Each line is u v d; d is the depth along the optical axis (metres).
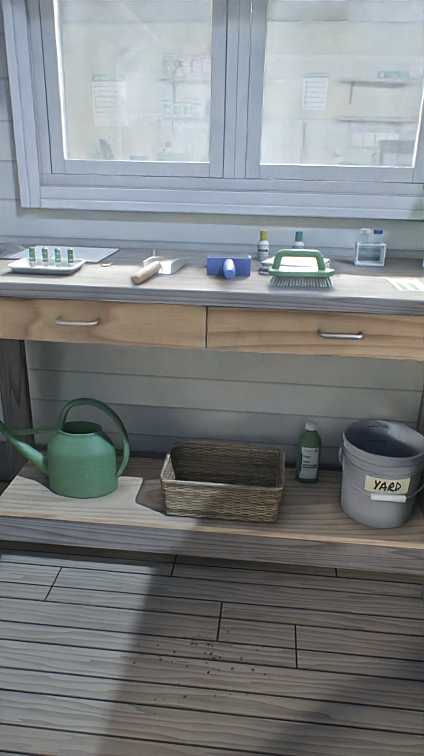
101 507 1.760
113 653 1.505
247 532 1.675
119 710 1.355
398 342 1.402
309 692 1.409
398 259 1.766
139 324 1.453
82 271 1.516
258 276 1.501
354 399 2.009
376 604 1.684
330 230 1.816
